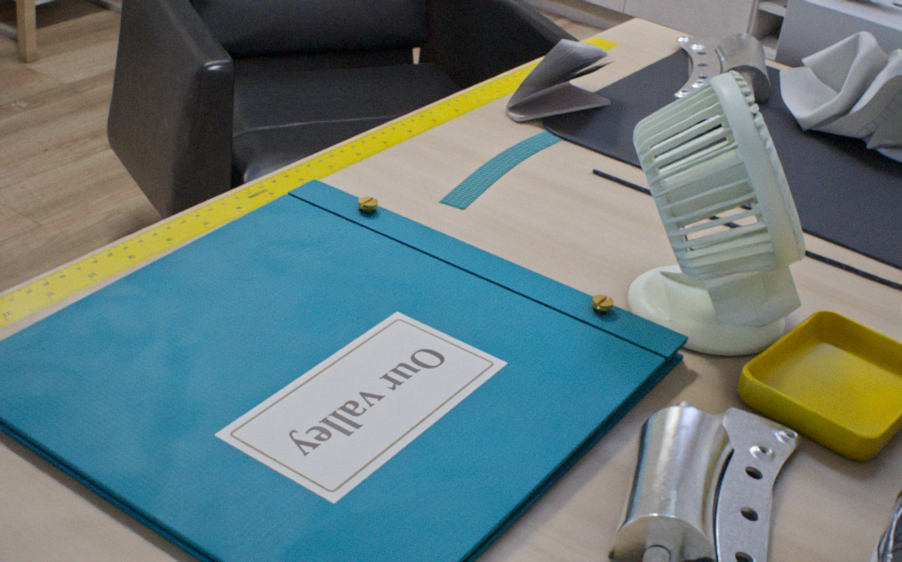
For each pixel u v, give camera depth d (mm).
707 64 915
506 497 466
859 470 519
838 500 500
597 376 540
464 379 528
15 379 497
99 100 2978
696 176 573
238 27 2116
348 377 521
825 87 866
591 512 478
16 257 2310
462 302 580
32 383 496
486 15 2144
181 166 1779
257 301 564
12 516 439
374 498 459
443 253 617
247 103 2017
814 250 694
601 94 860
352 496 458
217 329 542
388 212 648
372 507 454
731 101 545
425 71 2232
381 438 489
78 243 2380
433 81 2192
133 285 565
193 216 648
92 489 455
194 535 432
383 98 2088
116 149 2171
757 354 592
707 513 456
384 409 505
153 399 495
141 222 2478
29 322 547
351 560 430
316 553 431
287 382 514
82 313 542
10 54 3180
